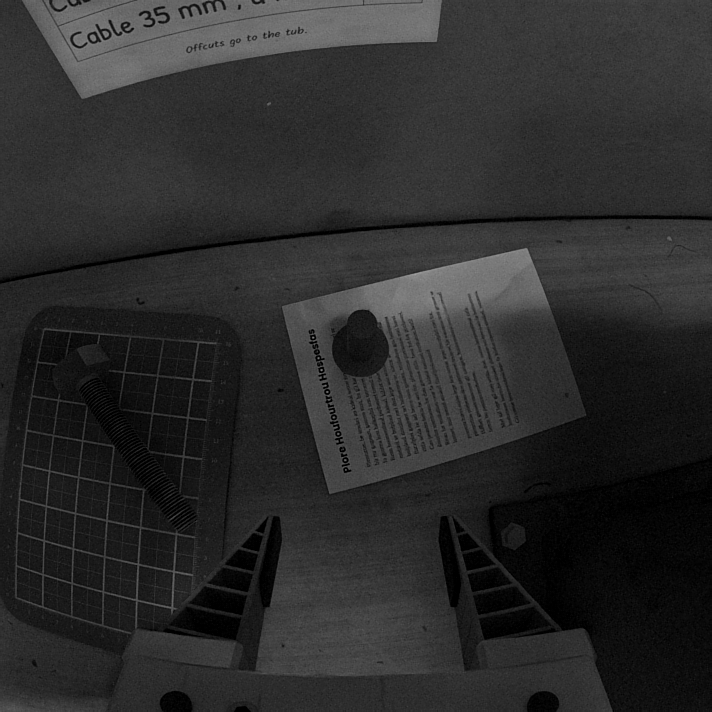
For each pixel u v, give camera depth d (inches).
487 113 10.64
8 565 11.80
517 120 10.90
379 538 12.43
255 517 12.54
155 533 12.26
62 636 11.34
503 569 5.34
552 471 12.86
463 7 7.61
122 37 7.21
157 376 13.34
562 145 11.89
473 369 13.53
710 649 4.97
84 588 11.77
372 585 12.12
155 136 10.13
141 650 3.95
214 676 3.32
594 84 9.56
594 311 14.02
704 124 10.63
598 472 12.84
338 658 11.59
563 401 13.31
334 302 13.98
